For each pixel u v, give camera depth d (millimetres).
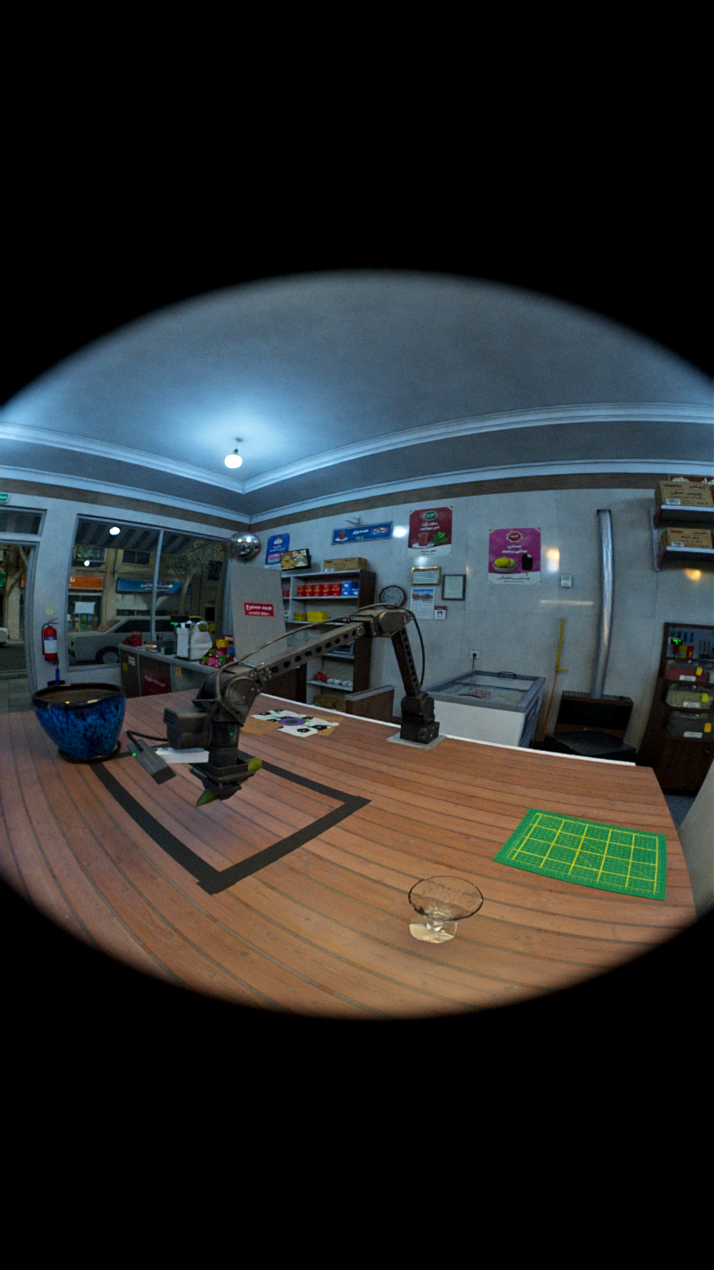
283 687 2401
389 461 2774
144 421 1859
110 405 1503
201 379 1449
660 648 2128
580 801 609
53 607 2618
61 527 2506
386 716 1879
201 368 1323
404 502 3260
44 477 2146
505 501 2712
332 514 3776
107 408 1531
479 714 1735
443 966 211
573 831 492
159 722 1034
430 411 1993
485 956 222
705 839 629
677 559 1986
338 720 1240
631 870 341
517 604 2755
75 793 493
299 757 870
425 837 515
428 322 993
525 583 2700
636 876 322
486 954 225
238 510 4294
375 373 1535
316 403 1916
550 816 559
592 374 1195
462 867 421
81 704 599
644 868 337
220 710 444
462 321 953
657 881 295
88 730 614
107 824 425
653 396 1207
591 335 839
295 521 4110
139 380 1298
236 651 2037
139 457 2431
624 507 2161
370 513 3491
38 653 2522
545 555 2585
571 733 1979
